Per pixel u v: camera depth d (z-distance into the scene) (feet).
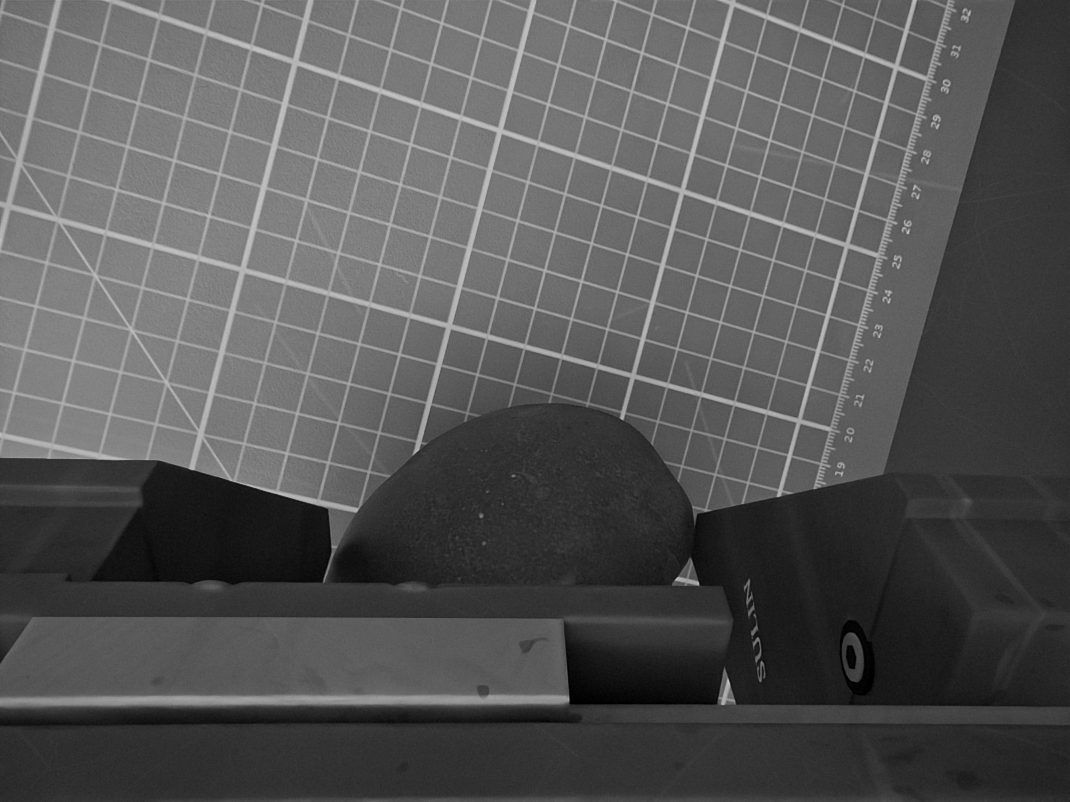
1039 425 0.848
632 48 0.718
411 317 0.695
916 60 0.777
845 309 0.781
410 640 0.212
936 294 0.811
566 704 0.199
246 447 0.675
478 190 0.699
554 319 0.722
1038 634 0.253
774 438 0.775
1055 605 0.253
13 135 0.623
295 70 0.661
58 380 0.642
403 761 0.181
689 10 0.726
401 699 0.195
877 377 0.794
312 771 0.178
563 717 0.201
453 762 0.181
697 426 0.758
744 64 0.741
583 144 0.715
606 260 0.728
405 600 0.224
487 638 0.213
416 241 0.691
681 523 0.571
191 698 0.193
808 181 0.763
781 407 0.775
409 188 0.687
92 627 0.211
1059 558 0.272
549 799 0.175
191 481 0.315
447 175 0.693
